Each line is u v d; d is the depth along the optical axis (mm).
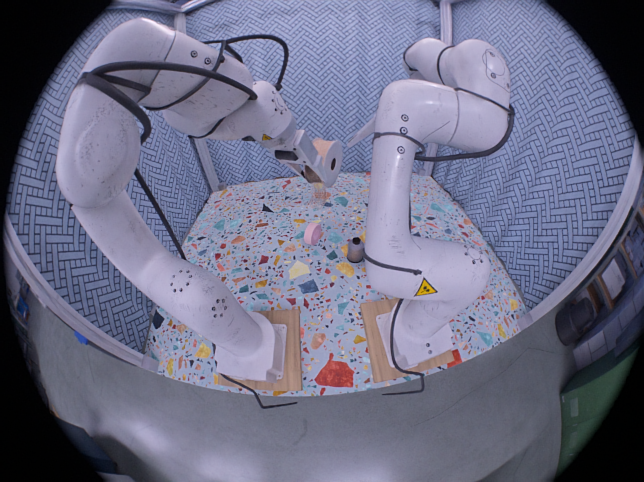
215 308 191
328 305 479
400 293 208
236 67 130
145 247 189
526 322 336
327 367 371
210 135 220
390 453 606
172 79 81
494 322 394
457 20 296
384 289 214
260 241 645
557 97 140
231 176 914
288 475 515
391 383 336
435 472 436
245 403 834
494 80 104
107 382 588
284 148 331
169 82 81
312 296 498
